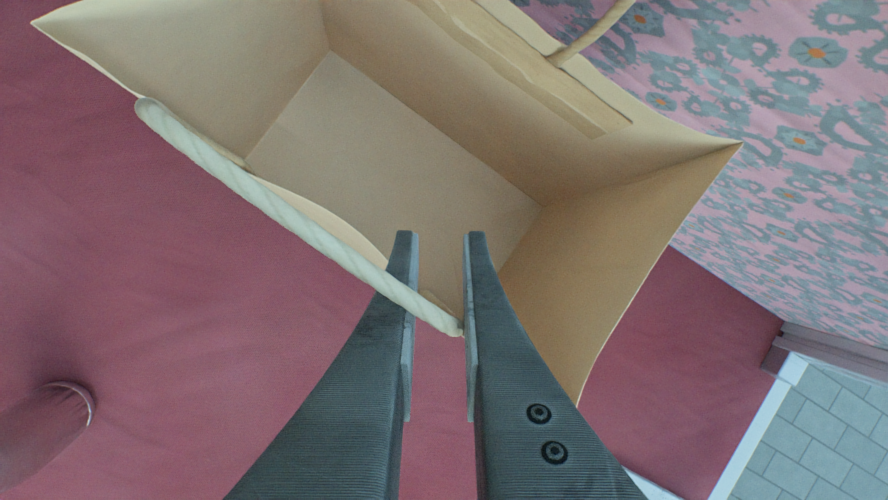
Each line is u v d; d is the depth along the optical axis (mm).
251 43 287
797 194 390
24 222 589
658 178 255
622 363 738
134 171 605
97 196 600
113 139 599
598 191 332
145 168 607
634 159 265
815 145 319
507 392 79
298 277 648
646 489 741
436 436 697
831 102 275
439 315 93
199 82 273
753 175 401
